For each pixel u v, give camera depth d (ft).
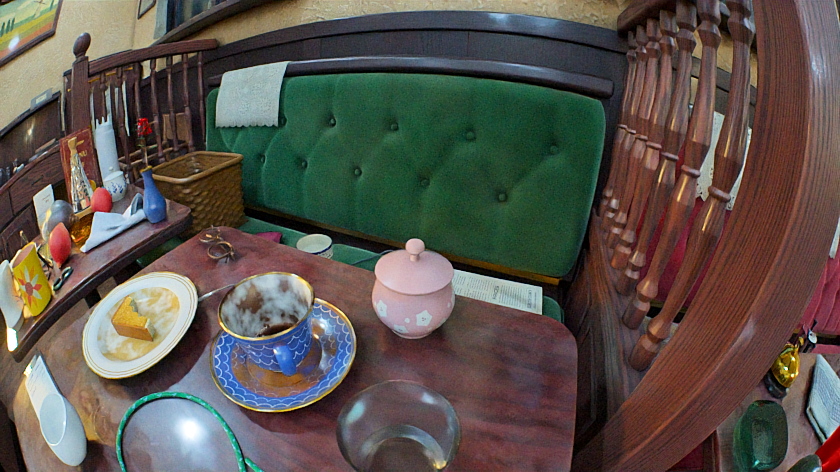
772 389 0.558
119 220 1.510
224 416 0.656
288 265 1.327
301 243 2.165
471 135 2.304
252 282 0.850
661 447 0.548
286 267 1.312
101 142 1.741
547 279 2.845
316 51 2.781
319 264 1.352
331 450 0.638
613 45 1.854
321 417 0.721
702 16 0.584
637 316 1.135
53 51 1.548
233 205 2.899
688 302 2.006
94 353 0.598
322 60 2.550
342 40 2.652
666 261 1.010
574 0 1.845
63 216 1.165
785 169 0.268
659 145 1.246
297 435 0.660
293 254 1.407
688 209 0.881
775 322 0.314
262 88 2.790
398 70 2.378
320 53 2.782
